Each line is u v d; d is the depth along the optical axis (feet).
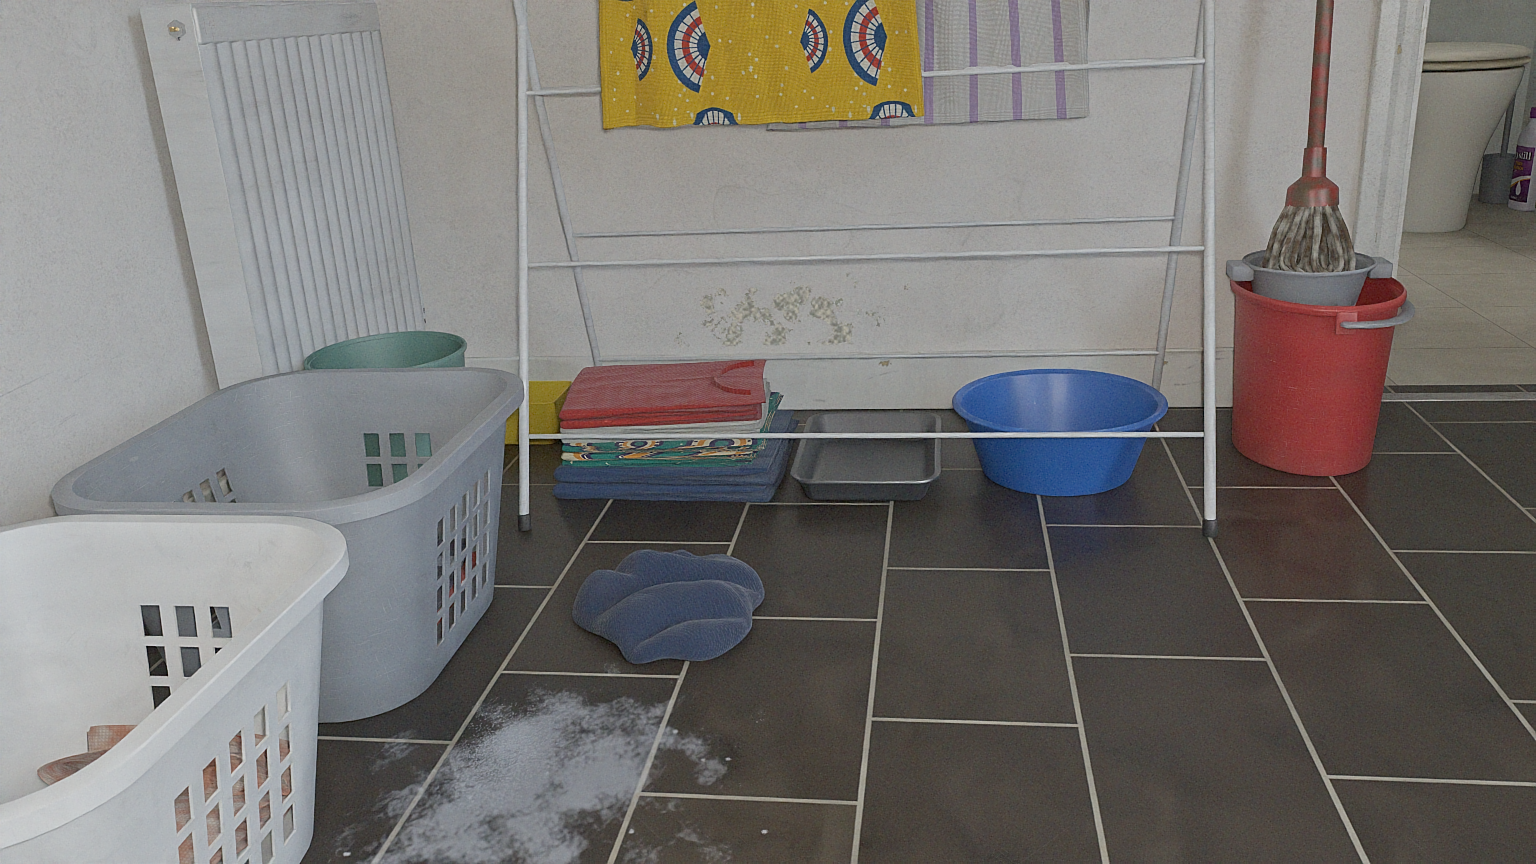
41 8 4.385
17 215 4.269
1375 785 3.480
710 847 3.384
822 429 6.407
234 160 5.005
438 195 6.836
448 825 3.540
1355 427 5.521
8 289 4.227
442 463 3.925
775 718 3.972
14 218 4.255
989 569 4.902
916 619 4.545
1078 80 5.331
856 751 3.775
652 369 6.329
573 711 4.078
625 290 6.869
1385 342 5.434
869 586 4.819
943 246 6.531
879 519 5.426
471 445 4.161
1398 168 6.047
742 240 6.676
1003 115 5.439
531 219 6.807
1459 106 9.873
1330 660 4.119
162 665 4.530
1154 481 5.662
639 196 6.675
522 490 5.500
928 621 4.526
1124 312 6.513
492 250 6.901
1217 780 3.541
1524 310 8.042
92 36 4.647
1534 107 10.941
